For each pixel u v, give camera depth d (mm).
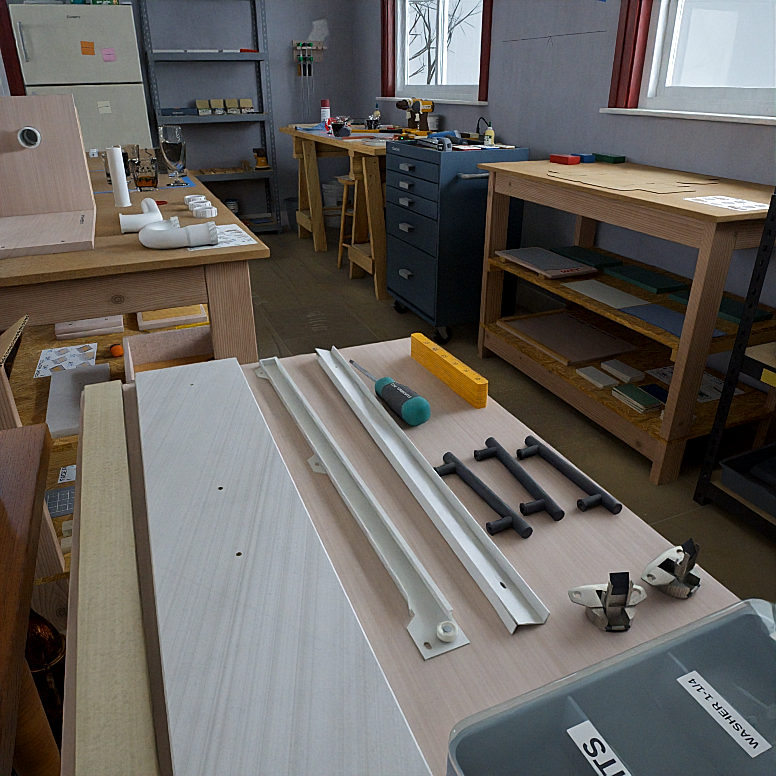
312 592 450
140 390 748
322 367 840
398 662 417
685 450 2136
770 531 1645
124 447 643
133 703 374
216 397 731
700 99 2282
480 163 2522
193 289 1228
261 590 452
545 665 414
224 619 427
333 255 4576
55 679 1119
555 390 2382
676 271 2473
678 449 1913
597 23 2613
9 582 537
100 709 370
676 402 1814
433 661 418
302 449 662
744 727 304
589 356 2425
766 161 2033
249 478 581
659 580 466
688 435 1903
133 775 333
